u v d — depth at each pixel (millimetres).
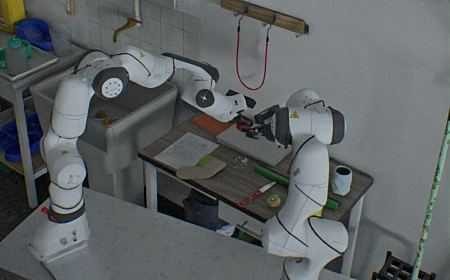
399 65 2395
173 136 2846
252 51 2810
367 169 2673
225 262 2152
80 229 2168
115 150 2912
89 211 2341
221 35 2886
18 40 3167
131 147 3013
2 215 3524
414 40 2319
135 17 3142
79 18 3474
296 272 1824
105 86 1923
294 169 1727
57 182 1989
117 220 2306
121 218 2317
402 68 2392
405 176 2570
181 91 3196
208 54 2982
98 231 2251
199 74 2236
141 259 2143
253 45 2794
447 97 2325
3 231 3415
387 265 2538
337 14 2474
